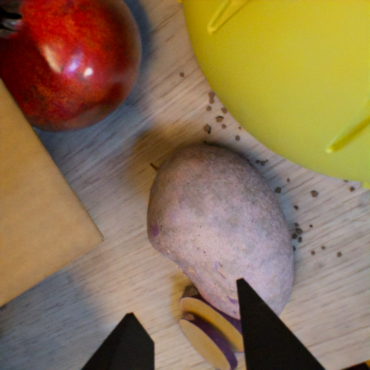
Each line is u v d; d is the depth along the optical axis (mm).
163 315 487
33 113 366
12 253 300
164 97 427
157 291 482
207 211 360
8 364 576
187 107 423
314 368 91
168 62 418
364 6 198
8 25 344
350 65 211
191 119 425
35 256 299
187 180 370
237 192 365
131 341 123
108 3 362
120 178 462
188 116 425
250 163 391
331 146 250
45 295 528
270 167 414
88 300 512
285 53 222
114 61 361
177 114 427
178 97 423
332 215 408
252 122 266
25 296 538
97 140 459
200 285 389
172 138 435
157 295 483
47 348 548
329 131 237
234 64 245
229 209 360
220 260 362
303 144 253
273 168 413
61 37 345
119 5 371
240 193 365
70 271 509
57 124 375
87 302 513
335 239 412
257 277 366
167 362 501
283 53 222
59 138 471
